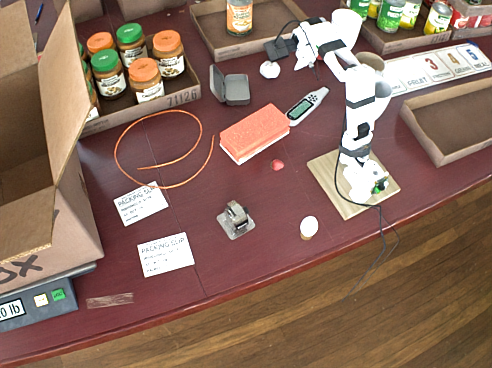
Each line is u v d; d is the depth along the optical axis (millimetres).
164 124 980
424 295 1518
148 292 765
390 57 1121
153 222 844
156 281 777
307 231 782
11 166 857
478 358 1354
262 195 878
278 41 812
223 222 841
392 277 1565
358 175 863
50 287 730
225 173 906
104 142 953
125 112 950
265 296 1536
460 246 1626
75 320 729
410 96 1038
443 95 1011
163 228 837
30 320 711
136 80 911
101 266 791
